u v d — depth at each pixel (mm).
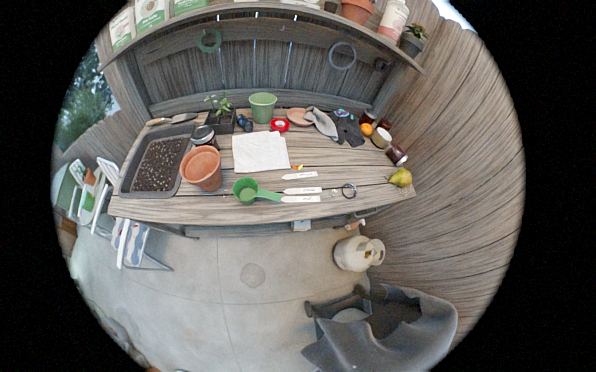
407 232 641
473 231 192
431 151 480
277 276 929
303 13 197
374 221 980
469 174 251
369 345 180
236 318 676
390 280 684
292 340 616
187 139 487
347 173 453
